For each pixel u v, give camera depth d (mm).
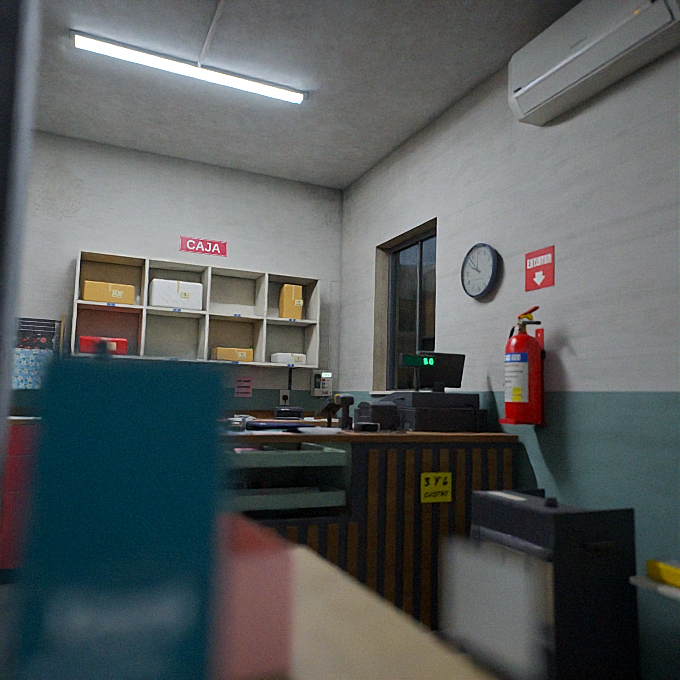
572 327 2453
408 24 2679
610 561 1959
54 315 3840
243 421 2624
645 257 2162
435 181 3500
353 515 2324
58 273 3870
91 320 3920
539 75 2466
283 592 678
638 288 2179
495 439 2621
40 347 338
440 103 3366
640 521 2113
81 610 338
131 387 358
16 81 670
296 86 3226
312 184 4666
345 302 4585
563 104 2506
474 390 3024
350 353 4439
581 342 2404
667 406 2045
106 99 3443
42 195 3869
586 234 2419
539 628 1952
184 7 2614
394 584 2364
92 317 3924
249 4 2578
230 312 4306
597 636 1910
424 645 754
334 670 678
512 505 2049
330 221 4706
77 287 3662
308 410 4503
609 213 2322
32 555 329
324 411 2845
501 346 2854
